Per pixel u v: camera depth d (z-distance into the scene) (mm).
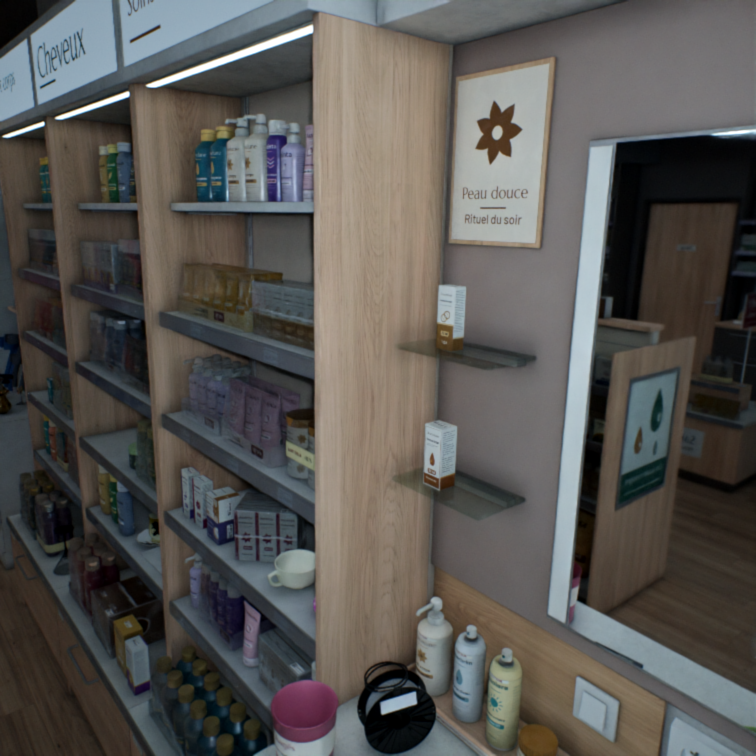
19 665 2733
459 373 1251
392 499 1281
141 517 2387
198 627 1760
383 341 1185
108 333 2141
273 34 1104
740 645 899
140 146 1579
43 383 3004
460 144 1162
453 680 1263
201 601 1806
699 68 847
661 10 874
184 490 1769
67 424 2532
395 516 1296
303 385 1677
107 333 2144
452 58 1159
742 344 841
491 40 1089
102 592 2178
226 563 1541
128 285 1944
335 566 1218
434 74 1140
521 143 1063
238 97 1701
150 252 1643
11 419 3321
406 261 1183
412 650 1413
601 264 979
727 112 829
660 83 887
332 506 1184
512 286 1124
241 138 1485
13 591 3257
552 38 1002
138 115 1562
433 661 1295
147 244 1634
